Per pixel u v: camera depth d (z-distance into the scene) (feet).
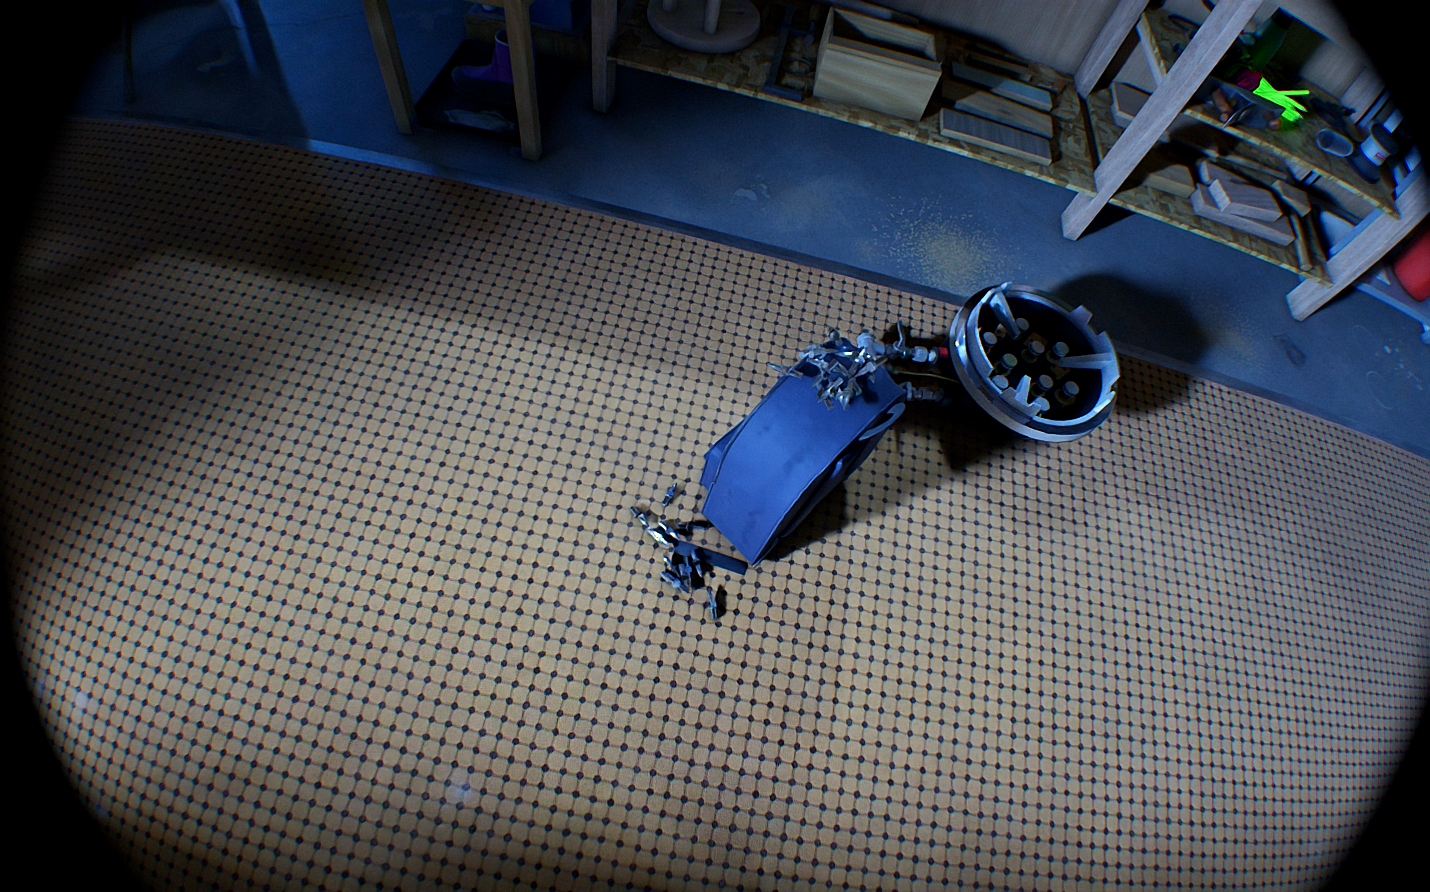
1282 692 4.008
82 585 3.171
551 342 4.351
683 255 4.865
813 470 2.850
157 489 3.494
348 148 4.887
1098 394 4.268
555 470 3.951
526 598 3.590
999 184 5.870
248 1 5.633
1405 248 5.933
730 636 3.669
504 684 3.374
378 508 3.678
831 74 4.965
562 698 3.389
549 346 4.335
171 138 4.686
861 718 3.574
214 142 4.722
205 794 2.871
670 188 5.184
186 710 3.025
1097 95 5.948
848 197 5.455
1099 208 5.323
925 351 4.561
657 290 4.681
